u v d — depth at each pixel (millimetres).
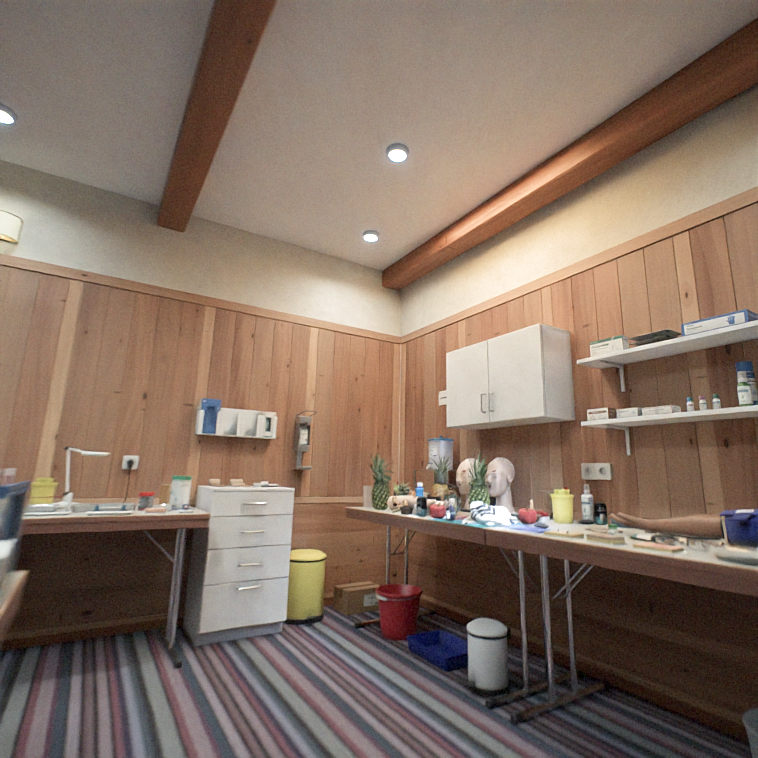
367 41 1984
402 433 3968
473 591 3026
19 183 2830
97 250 2996
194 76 2128
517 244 3103
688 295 2132
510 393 2636
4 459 2574
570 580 1983
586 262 2614
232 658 2391
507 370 2679
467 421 2911
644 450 2208
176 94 2286
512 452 2903
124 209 3126
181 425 3087
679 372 2120
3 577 833
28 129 2546
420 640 2610
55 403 2739
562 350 2590
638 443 2237
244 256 3526
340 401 3754
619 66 2078
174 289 3211
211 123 2257
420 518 2381
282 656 2431
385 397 3994
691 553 1417
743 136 2024
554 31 1922
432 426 3626
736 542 1535
